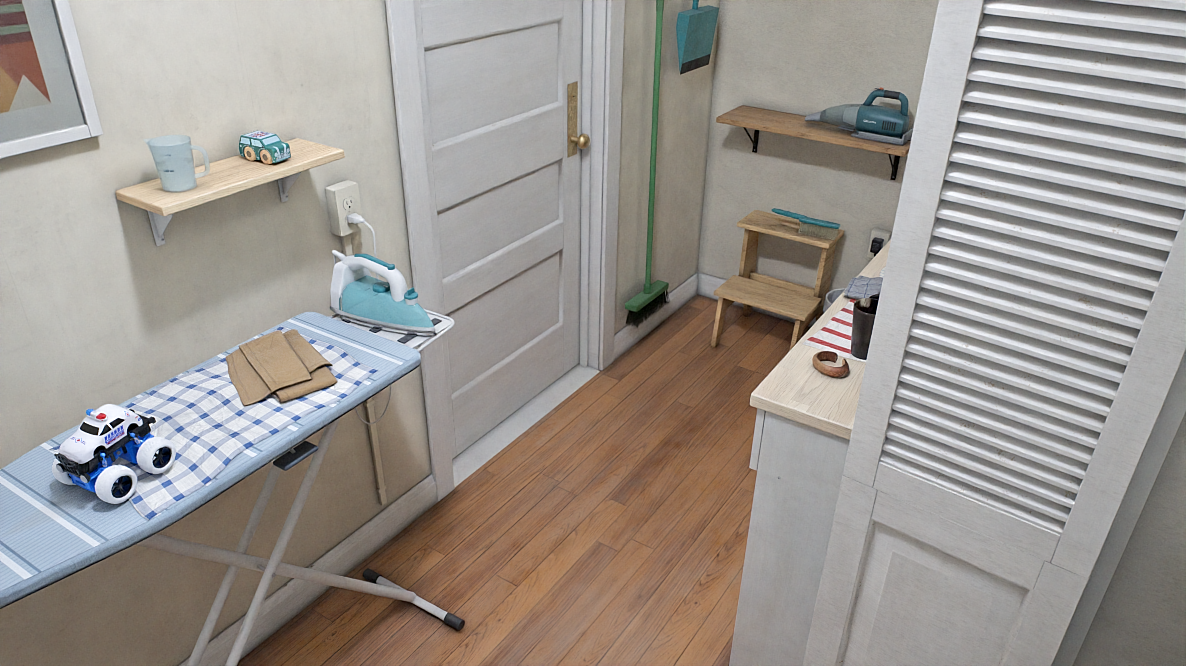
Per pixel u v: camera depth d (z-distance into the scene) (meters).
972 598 1.312
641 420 3.084
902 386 1.255
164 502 1.335
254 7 1.667
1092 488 1.126
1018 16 0.969
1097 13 0.926
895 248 1.169
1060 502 1.164
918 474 1.289
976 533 1.262
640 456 2.897
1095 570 1.304
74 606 1.705
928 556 1.337
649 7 2.931
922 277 1.168
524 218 2.820
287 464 1.525
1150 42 0.908
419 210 2.212
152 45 1.518
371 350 1.765
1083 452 1.123
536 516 2.620
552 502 2.679
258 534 2.081
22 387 1.494
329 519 2.287
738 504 2.688
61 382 1.553
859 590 1.455
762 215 3.544
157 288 1.664
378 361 1.727
